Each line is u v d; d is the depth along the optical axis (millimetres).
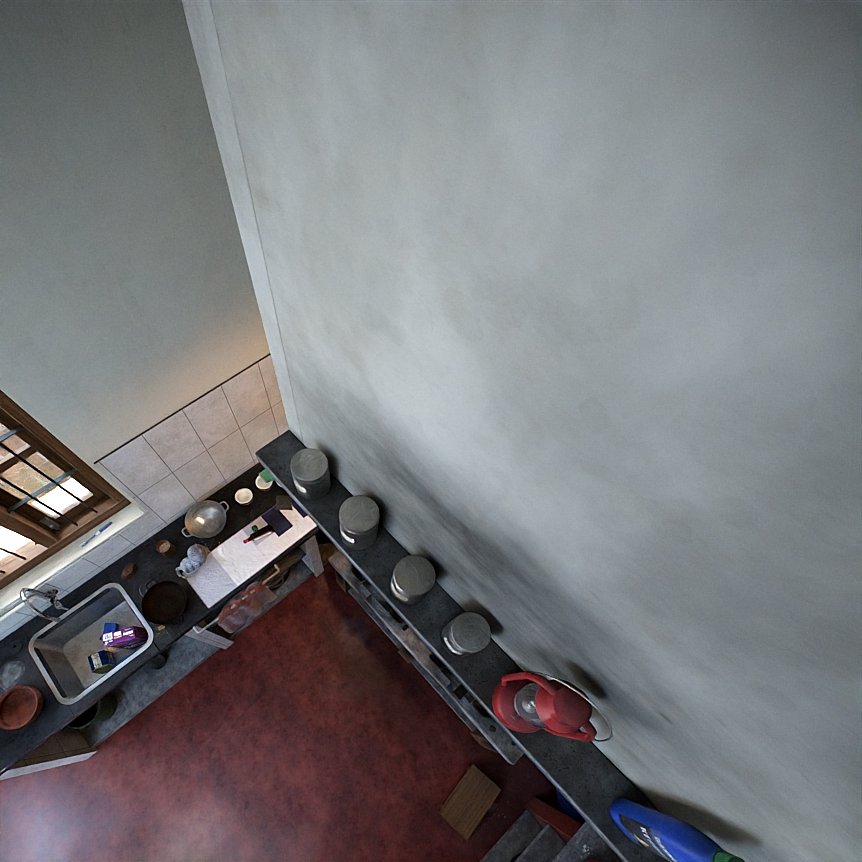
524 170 306
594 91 250
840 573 314
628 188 267
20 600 1914
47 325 1184
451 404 549
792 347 254
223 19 435
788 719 445
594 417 394
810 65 189
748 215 233
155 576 2139
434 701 2740
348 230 491
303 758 2622
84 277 1158
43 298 1131
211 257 1351
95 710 2606
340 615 2936
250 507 2275
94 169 1008
